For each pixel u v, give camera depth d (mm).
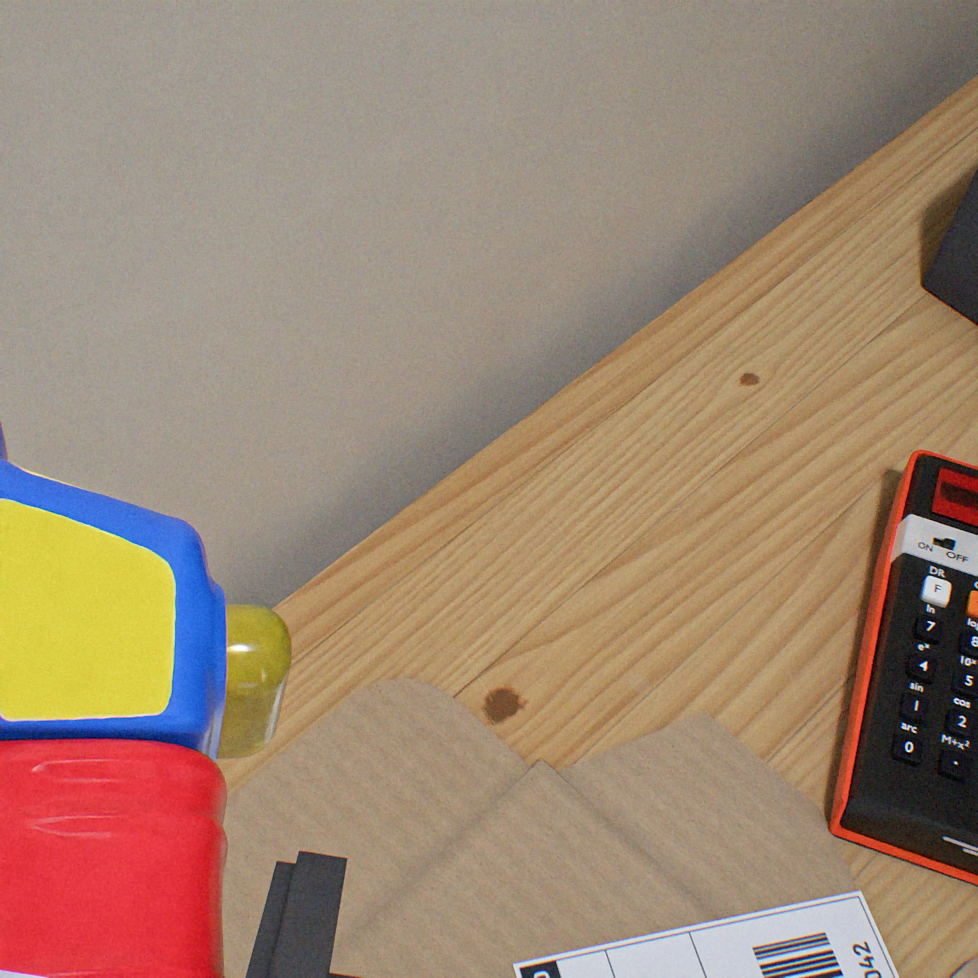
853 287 754
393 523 642
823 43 740
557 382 748
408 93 516
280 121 476
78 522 202
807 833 588
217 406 544
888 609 622
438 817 571
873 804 578
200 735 198
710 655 629
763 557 659
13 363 453
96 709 192
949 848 581
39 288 442
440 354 642
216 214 480
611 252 705
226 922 539
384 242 560
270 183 490
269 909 175
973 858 581
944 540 635
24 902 182
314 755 578
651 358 711
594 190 657
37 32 387
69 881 184
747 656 631
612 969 549
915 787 583
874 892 583
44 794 187
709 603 642
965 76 918
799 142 792
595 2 569
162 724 194
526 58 557
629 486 670
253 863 552
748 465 685
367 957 540
